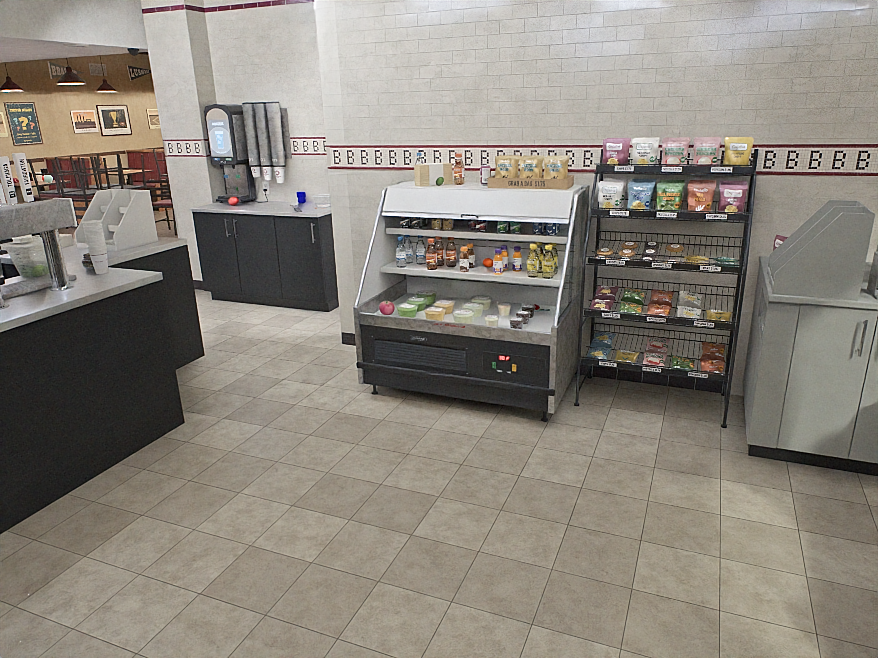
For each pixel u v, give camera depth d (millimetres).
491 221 4117
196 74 5881
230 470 3301
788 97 3389
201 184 6221
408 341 3840
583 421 3704
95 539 2795
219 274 6067
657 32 3526
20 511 2921
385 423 3745
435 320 3736
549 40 3750
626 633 2226
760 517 2819
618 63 3648
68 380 3076
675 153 3463
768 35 3337
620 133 3761
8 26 4818
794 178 3494
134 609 2395
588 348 3976
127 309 3350
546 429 3625
